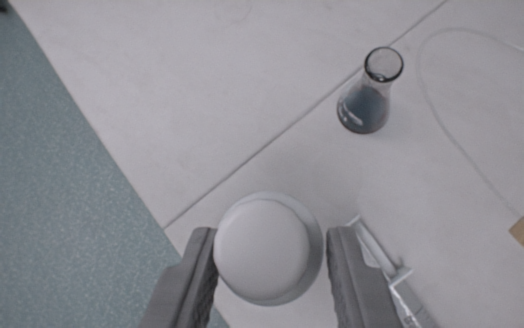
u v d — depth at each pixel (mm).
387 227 261
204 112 296
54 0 339
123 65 314
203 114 296
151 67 310
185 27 316
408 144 273
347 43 298
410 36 294
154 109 301
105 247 1194
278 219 120
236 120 292
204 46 310
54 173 1275
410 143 274
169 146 292
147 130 297
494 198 258
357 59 294
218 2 319
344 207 267
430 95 281
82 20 330
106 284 1166
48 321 1155
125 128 299
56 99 1344
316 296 255
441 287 248
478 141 269
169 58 311
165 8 323
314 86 292
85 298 1161
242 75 300
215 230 135
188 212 278
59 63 321
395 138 276
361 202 267
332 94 289
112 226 1209
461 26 292
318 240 147
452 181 264
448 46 289
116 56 316
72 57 321
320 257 146
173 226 276
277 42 304
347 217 265
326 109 286
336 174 273
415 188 265
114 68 314
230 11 316
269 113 290
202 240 127
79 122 1311
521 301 241
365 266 111
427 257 254
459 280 248
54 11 336
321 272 258
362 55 294
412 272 252
